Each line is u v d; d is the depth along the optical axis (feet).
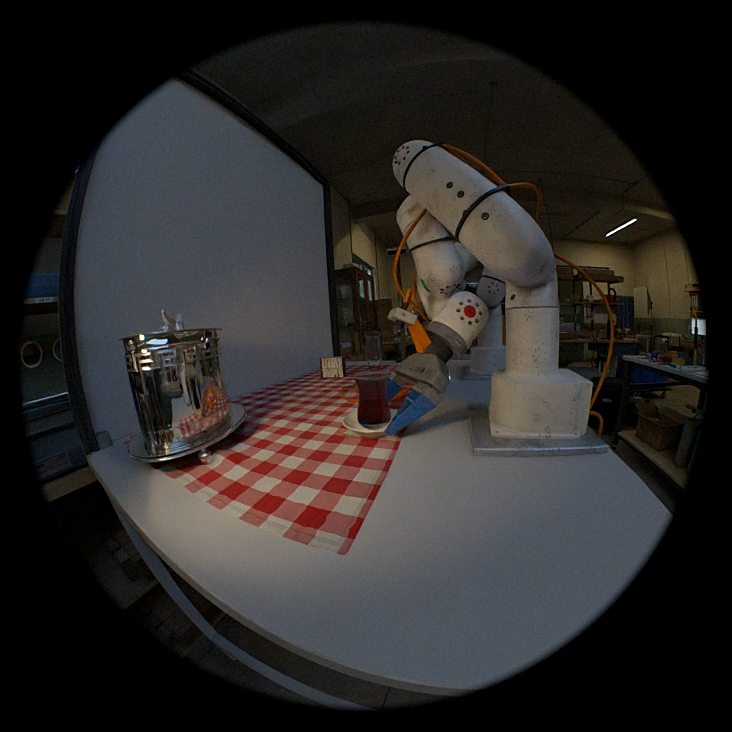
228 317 2.083
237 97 3.797
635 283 12.607
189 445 0.893
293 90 3.883
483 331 2.247
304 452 1.063
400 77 3.357
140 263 1.250
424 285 1.372
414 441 1.109
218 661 1.219
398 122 5.655
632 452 3.901
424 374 1.077
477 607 0.319
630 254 12.306
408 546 0.519
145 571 1.162
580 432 0.828
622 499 0.448
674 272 7.956
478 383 2.048
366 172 8.626
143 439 0.840
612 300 7.330
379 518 0.633
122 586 0.966
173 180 1.341
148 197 1.187
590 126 3.693
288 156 2.691
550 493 0.597
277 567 0.459
